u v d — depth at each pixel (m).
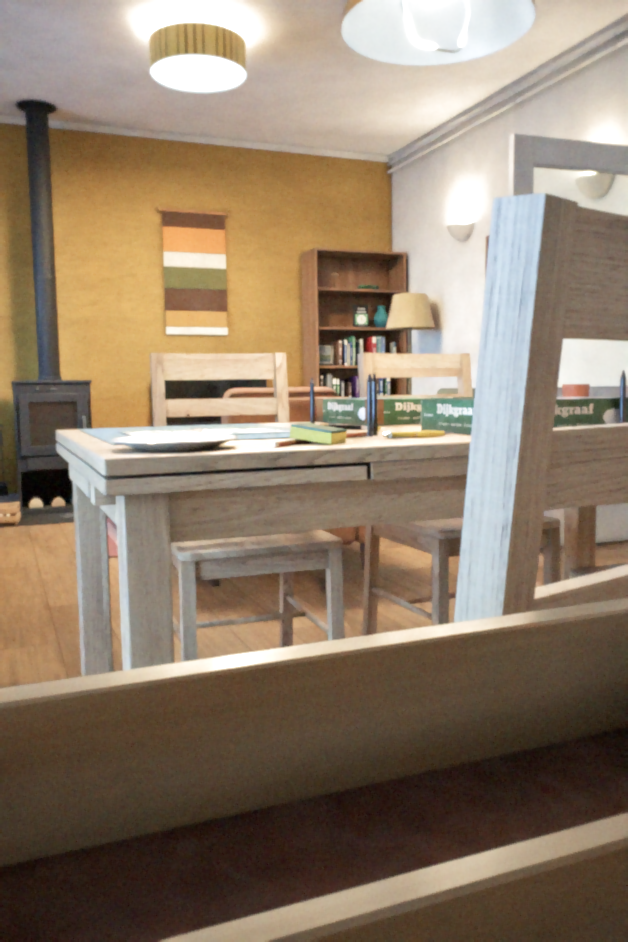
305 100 5.431
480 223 5.646
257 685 0.213
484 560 0.477
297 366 6.663
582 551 2.435
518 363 0.448
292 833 0.204
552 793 0.222
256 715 0.214
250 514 1.260
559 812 0.212
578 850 0.133
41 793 0.194
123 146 5.979
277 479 1.203
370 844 0.198
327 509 1.310
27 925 0.170
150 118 5.744
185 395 6.090
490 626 0.244
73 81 5.036
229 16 4.189
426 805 0.216
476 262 5.717
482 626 0.244
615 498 0.538
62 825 0.197
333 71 4.939
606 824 0.141
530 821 0.208
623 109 4.342
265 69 4.892
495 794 0.222
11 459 5.884
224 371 2.363
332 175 6.625
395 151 6.642
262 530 1.270
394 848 0.196
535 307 0.439
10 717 0.190
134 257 6.083
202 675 0.207
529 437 0.458
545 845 0.135
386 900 0.121
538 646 0.248
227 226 6.332
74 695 0.195
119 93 5.252
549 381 0.461
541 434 0.466
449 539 2.151
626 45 4.298
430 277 6.319
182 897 0.179
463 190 5.822
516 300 0.446
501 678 0.243
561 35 4.477
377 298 6.849
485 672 0.241
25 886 0.184
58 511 5.514
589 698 0.257
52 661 2.491
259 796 0.216
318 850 0.196
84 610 1.885
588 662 0.256
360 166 6.711
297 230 6.554
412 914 0.120
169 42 4.091
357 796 0.222
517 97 5.185
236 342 6.446
